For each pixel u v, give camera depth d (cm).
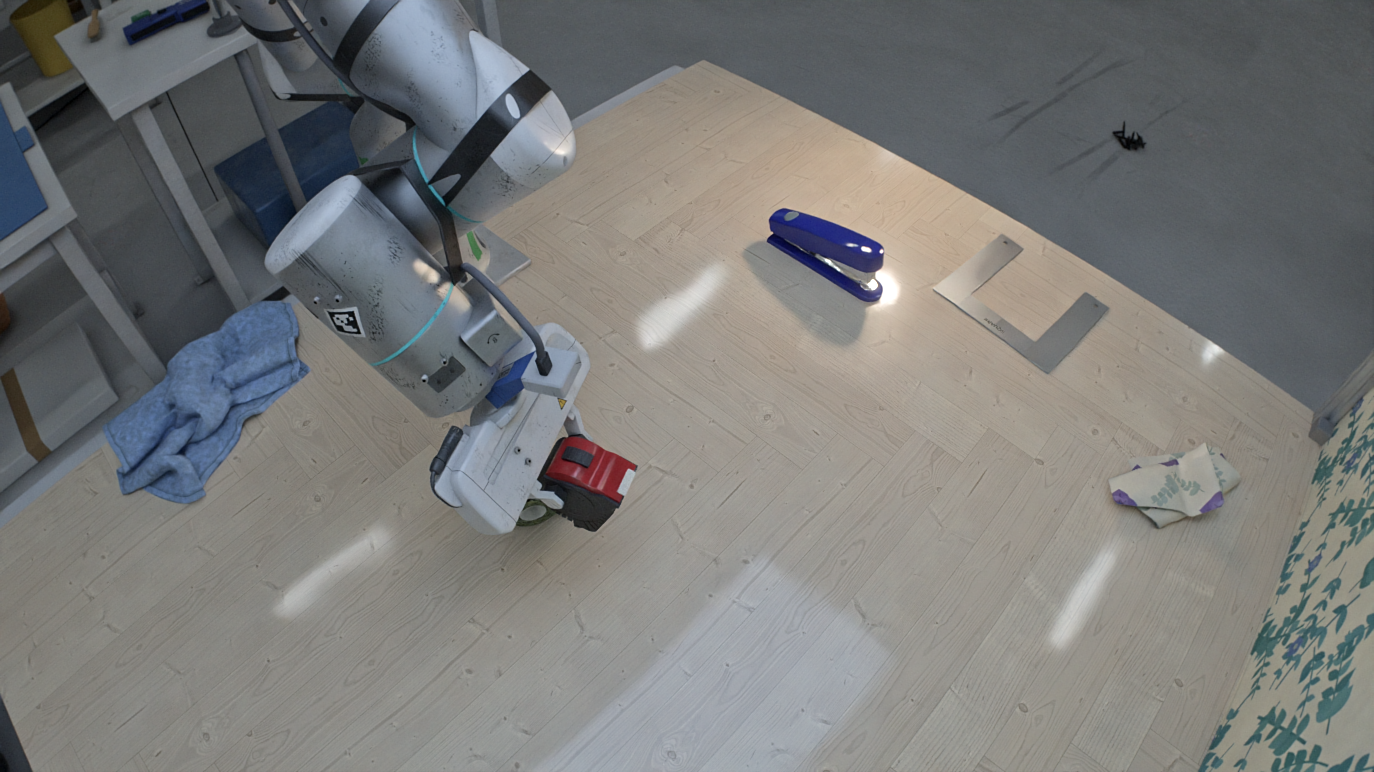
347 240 52.6
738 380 102.0
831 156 131.2
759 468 94.1
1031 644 80.7
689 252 116.1
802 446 96.1
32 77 260.1
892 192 125.8
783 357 104.4
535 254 115.6
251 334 105.1
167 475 90.8
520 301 109.8
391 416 97.8
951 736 74.9
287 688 76.2
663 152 130.9
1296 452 95.9
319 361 103.0
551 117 59.0
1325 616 65.6
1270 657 72.6
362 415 97.8
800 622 82.6
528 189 59.5
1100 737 74.1
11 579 80.9
